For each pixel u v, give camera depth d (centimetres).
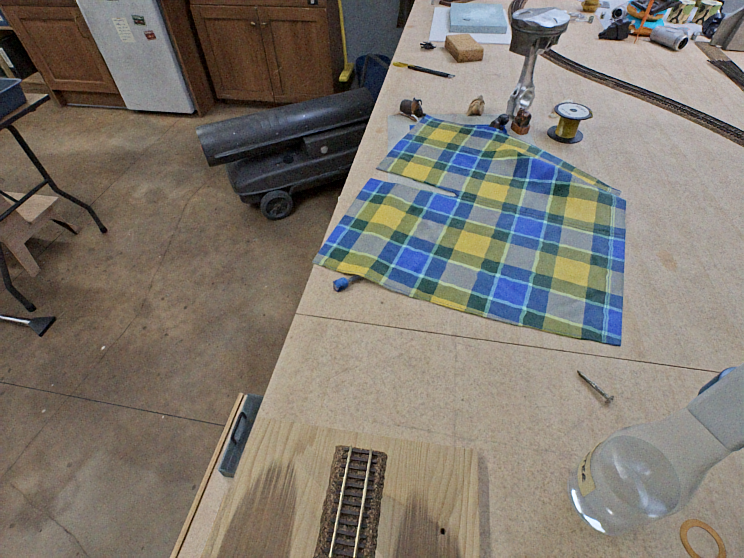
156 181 246.3
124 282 190.4
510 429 37.0
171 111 299.0
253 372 157.1
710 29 103.4
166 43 262.0
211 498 60.3
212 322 173.7
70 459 135.9
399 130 74.4
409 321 45.4
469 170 64.7
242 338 167.8
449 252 52.4
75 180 249.2
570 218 56.5
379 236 54.3
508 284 48.5
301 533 30.8
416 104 74.3
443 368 41.4
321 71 278.1
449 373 41.0
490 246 53.0
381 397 39.4
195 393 151.5
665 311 45.6
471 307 46.3
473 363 41.7
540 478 34.1
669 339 43.1
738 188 60.8
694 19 112.3
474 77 89.9
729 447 17.0
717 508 32.2
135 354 163.6
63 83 301.3
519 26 63.8
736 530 31.2
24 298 174.7
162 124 295.8
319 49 267.6
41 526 122.4
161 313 177.5
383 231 54.9
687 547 30.5
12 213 179.9
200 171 252.6
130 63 276.5
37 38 278.4
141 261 199.7
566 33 108.5
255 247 204.8
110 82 293.6
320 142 207.7
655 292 47.5
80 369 159.3
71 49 280.0
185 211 225.8
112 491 129.0
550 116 76.5
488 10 115.7
